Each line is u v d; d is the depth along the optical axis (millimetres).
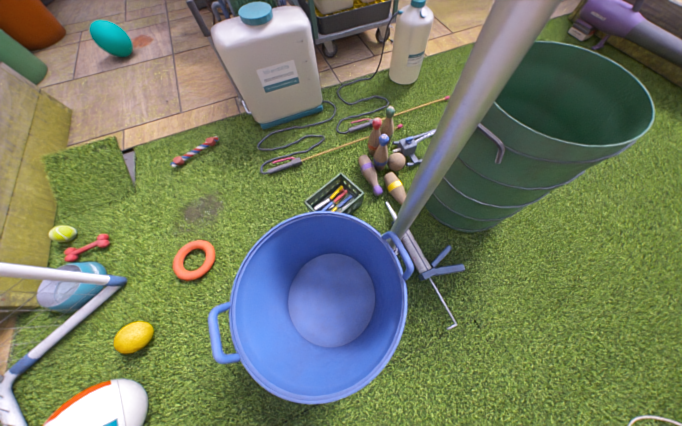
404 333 728
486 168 548
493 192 595
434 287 745
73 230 861
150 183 994
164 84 1272
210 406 658
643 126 435
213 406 658
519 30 163
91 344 722
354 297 759
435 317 732
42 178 928
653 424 620
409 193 438
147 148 1075
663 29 1156
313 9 1056
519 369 681
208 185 990
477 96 216
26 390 675
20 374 697
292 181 990
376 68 1296
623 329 709
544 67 589
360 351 573
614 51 1323
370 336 612
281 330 635
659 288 769
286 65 878
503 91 667
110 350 725
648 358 683
